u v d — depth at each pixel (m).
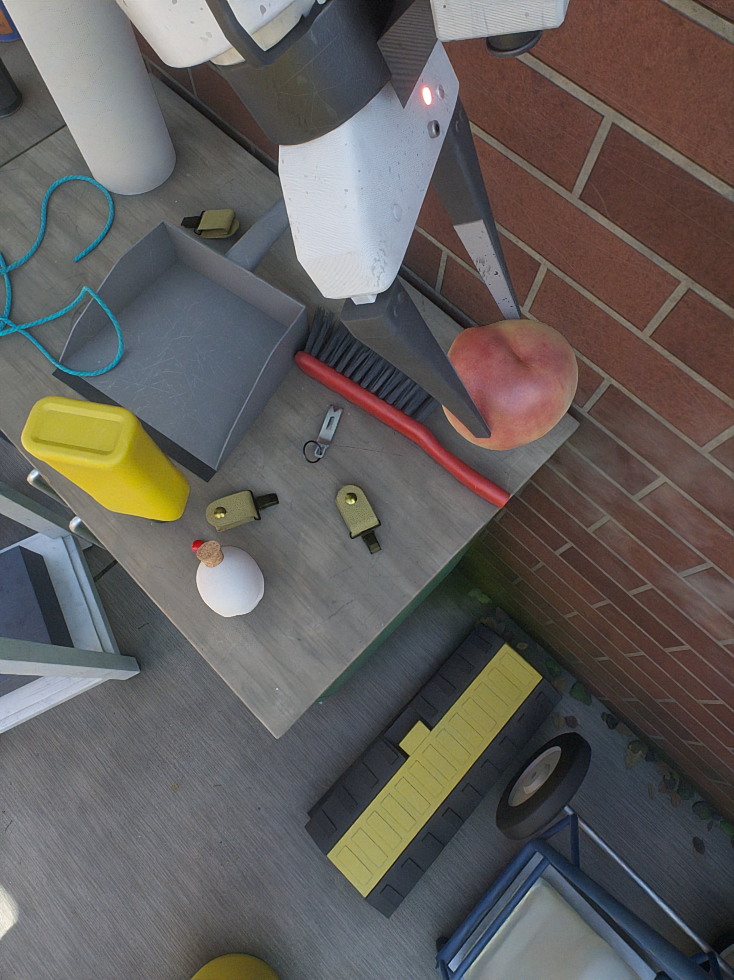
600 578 0.940
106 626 1.341
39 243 0.732
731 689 0.877
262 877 1.300
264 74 0.185
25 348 0.688
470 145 0.281
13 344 0.689
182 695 1.418
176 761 1.372
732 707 0.917
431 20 0.172
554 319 0.596
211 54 0.169
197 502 0.631
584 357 0.603
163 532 0.620
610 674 1.228
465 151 0.277
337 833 1.250
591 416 0.663
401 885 1.240
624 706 1.309
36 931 1.264
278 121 0.200
